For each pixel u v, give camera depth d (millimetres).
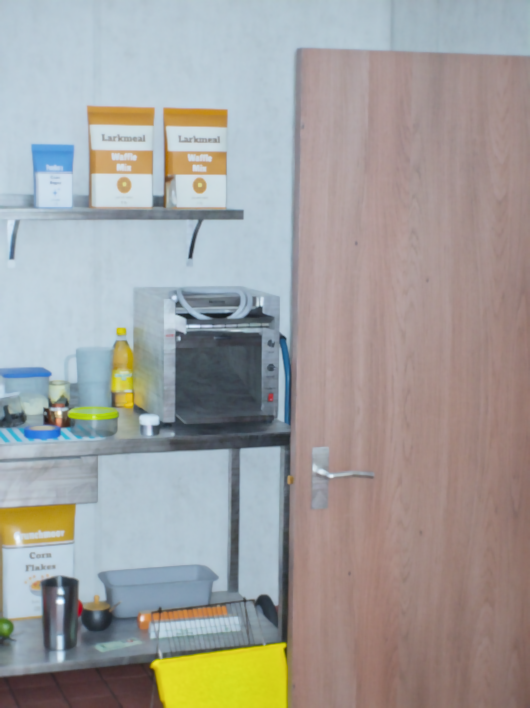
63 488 4665
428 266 3675
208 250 5427
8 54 5125
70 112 5214
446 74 3627
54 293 5274
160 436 4753
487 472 3794
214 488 5546
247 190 5445
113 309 5346
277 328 4961
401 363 3684
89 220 5280
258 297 4959
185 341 4869
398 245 3644
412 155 3626
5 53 5121
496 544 3828
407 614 3774
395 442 3706
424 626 3793
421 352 3697
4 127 5151
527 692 3909
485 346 3749
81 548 5418
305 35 5440
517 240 3740
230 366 5272
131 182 5120
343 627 3724
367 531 3712
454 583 3804
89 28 5198
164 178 5211
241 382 5159
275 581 5667
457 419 3750
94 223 5287
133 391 5262
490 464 3794
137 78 5271
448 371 3726
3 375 5059
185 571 5431
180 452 5489
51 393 5186
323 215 3575
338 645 3726
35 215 4960
